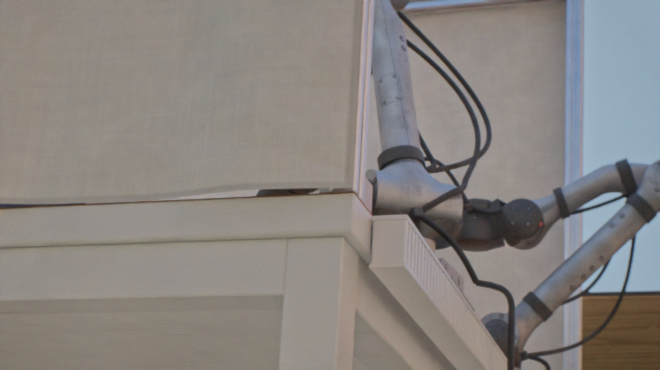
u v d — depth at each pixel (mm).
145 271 1155
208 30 1180
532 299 2129
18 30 1239
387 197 1536
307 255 1111
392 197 1538
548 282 2135
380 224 1143
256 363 1576
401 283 1171
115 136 1186
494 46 2838
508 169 2757
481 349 1446
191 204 1147
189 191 1142
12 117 1216
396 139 1605
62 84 1217
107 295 1160
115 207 1170
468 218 2184
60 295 1175
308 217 1109
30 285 1187
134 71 1198
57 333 1506
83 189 1181
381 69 1668
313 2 1148
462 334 1353
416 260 1168
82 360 1629
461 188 1569
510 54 2824
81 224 1176
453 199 1564
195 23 1189
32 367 1689
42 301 1187
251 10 1164
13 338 1545
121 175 1173
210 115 1153
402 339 1286
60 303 1189
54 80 1220
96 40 1220
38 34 1236
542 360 2132
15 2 1247
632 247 2207
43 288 1182
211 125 1149
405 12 2903
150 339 1501
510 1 2820
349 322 1115
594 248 2129
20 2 1247
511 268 2701
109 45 1214
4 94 1223
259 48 1150
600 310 4295
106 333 1489
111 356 1597
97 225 1171
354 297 1132
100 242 1172
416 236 1171
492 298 2691
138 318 1415
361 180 1125
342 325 1096
